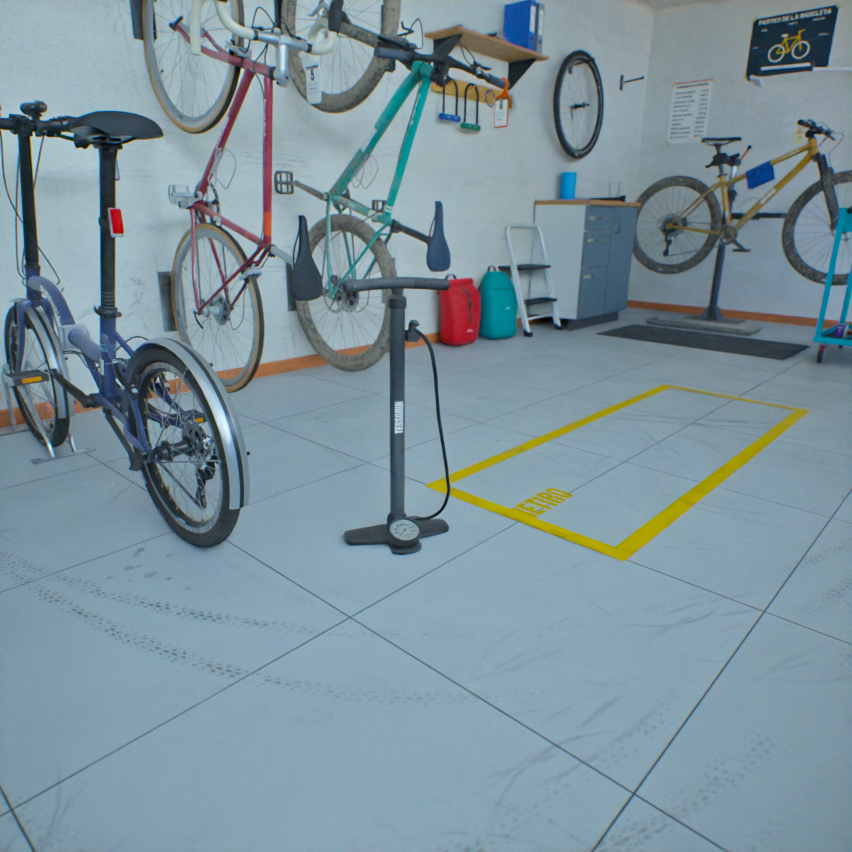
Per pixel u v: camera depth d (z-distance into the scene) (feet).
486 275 13.768
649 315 17.931
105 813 2.850
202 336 9.664
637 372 11.214
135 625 4.154
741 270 17.227
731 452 7.395
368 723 3.375
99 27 7.780
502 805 2.913
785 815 2.882
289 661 3.836
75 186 7.966
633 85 17.334
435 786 3.006
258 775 3.053
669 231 16.250
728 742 3.281
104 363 5.556
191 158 8.953
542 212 15.039
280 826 2.800
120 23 7.937
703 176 17.353
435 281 4.775
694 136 17.282
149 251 8.807
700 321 16.339
